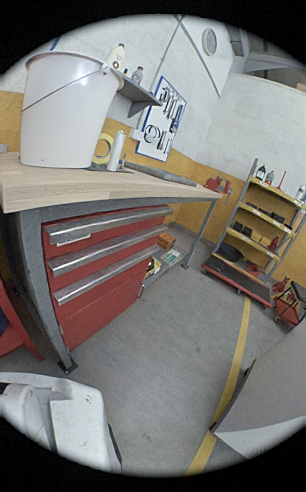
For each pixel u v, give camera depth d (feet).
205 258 7.111
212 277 5.908
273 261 6.254
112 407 1.644
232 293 5.362
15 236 1.574
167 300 4.220
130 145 3.730
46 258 0.924
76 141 0.946
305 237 5.603
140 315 3.526
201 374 2.549
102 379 2.016
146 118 3.489
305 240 5.631
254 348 3.356
